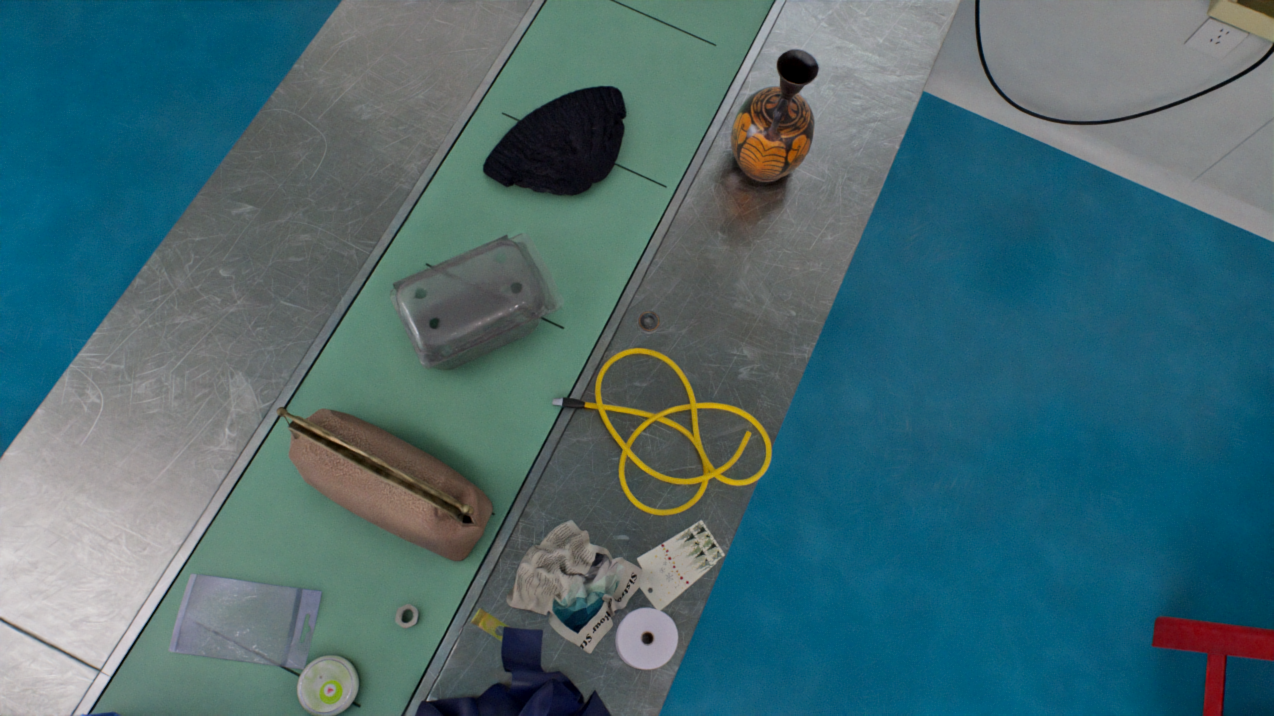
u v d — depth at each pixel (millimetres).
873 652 1786
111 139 2027
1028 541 1887
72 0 2140
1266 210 2160
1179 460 1975
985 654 1803
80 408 1060
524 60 1272
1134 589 1871
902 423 1952
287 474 1054
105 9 2139
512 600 1009
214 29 2145
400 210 1178
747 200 1225
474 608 1021
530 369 1120
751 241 1205
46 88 2057
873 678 1770
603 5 1315
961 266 2092
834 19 1340
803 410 1944
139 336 1095
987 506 1905
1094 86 2060
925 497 1901
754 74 1295
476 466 1075
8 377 1831
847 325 2019
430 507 907
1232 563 1906
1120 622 1846
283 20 2169
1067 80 2079
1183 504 1941
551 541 1039
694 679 1743
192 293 1118
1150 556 1897
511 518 1057
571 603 1020
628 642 967
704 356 1145
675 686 1736
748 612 1793
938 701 1765
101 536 1014
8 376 1832
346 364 1104
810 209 1228
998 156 2202
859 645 1789
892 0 1360
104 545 1012
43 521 1015
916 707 1758
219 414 1071
